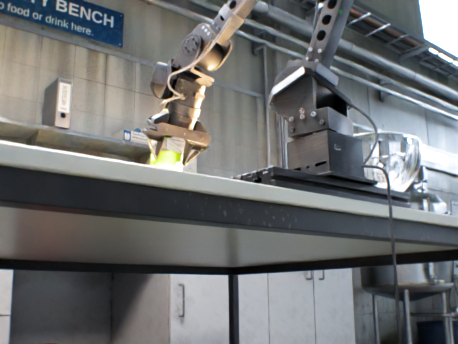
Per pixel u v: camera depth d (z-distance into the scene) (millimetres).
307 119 794
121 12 3245
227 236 1025
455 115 5824
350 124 830
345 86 4582
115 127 3072
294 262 1916
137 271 1913
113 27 3181
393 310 4429
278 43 4064
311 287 2905
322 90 826
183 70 969
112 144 2826
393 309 4431
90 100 3001
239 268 2165
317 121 782
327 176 736
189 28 3576
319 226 701
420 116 5315
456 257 1448
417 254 1545
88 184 500
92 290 2721
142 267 1929
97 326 2700
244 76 3818
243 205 621
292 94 820
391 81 4831
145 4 3375
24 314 2481
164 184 544
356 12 4927
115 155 3038
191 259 1676
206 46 978
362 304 4183
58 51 2929
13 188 453
